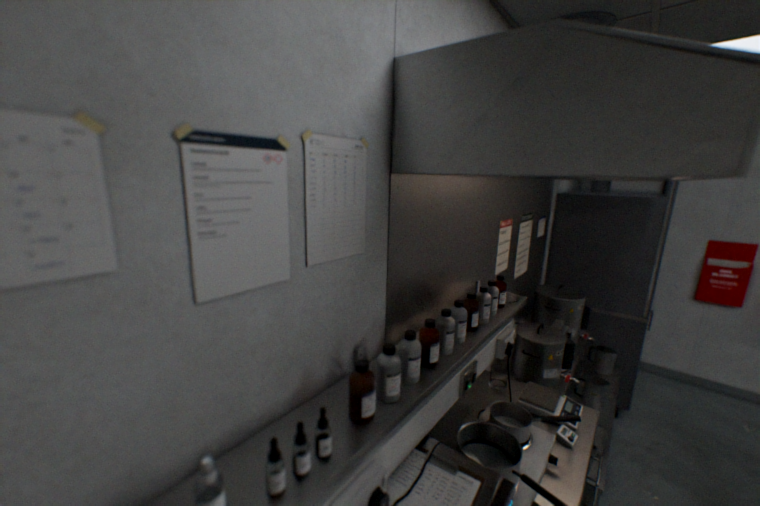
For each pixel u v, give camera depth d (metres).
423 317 1.315
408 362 0.923
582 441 1.386
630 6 1.398
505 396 1.661
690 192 3.172
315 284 0.845
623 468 2.382
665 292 3.396
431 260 1.294
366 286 1.008
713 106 0.585
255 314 0.722
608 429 2.015
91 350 0.508
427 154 0.927
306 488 0.621
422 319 1.311
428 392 0.927
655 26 1.567
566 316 2.391
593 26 0.664
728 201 3.038
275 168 0.700
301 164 0.755
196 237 0.597
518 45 0.748
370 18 0.850
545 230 2.752
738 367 3.178
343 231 0.889
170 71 0.531
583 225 2.797
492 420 1.307
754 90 0.557
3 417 0.450
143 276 0.545
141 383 0.568
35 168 0.432
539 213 2.507
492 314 1.423
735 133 0.575
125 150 0.502
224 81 0.597
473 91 0.824
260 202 0.686
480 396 1.658
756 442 2.688
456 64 0.838
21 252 0.434
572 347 1.951
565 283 2.951
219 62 0.585
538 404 1.524
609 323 2.795
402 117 0.956
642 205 2.543
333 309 0.911
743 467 2.450
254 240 0.688
